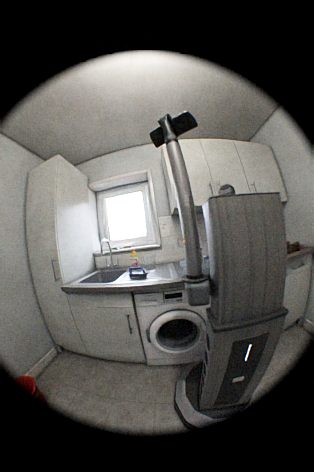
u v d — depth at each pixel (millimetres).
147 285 734
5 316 540
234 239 265
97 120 817
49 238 857
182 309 792
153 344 774
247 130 921
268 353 220
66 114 639
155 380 677
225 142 891
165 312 807
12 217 754
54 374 630
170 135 337
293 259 598
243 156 876
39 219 868
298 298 621
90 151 1240
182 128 364
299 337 506
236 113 723
